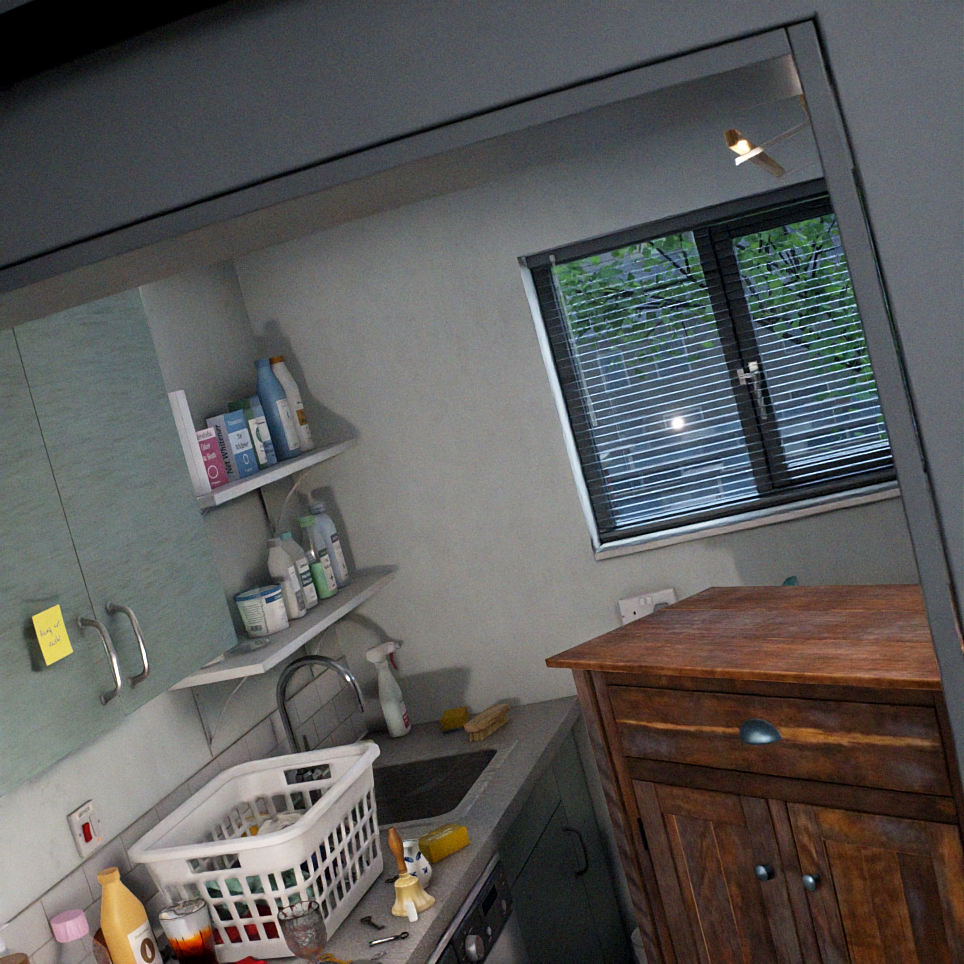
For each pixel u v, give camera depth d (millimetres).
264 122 791
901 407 728
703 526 3692
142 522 2490
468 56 756
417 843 2702
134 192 818
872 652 2186
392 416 3817
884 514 3536
